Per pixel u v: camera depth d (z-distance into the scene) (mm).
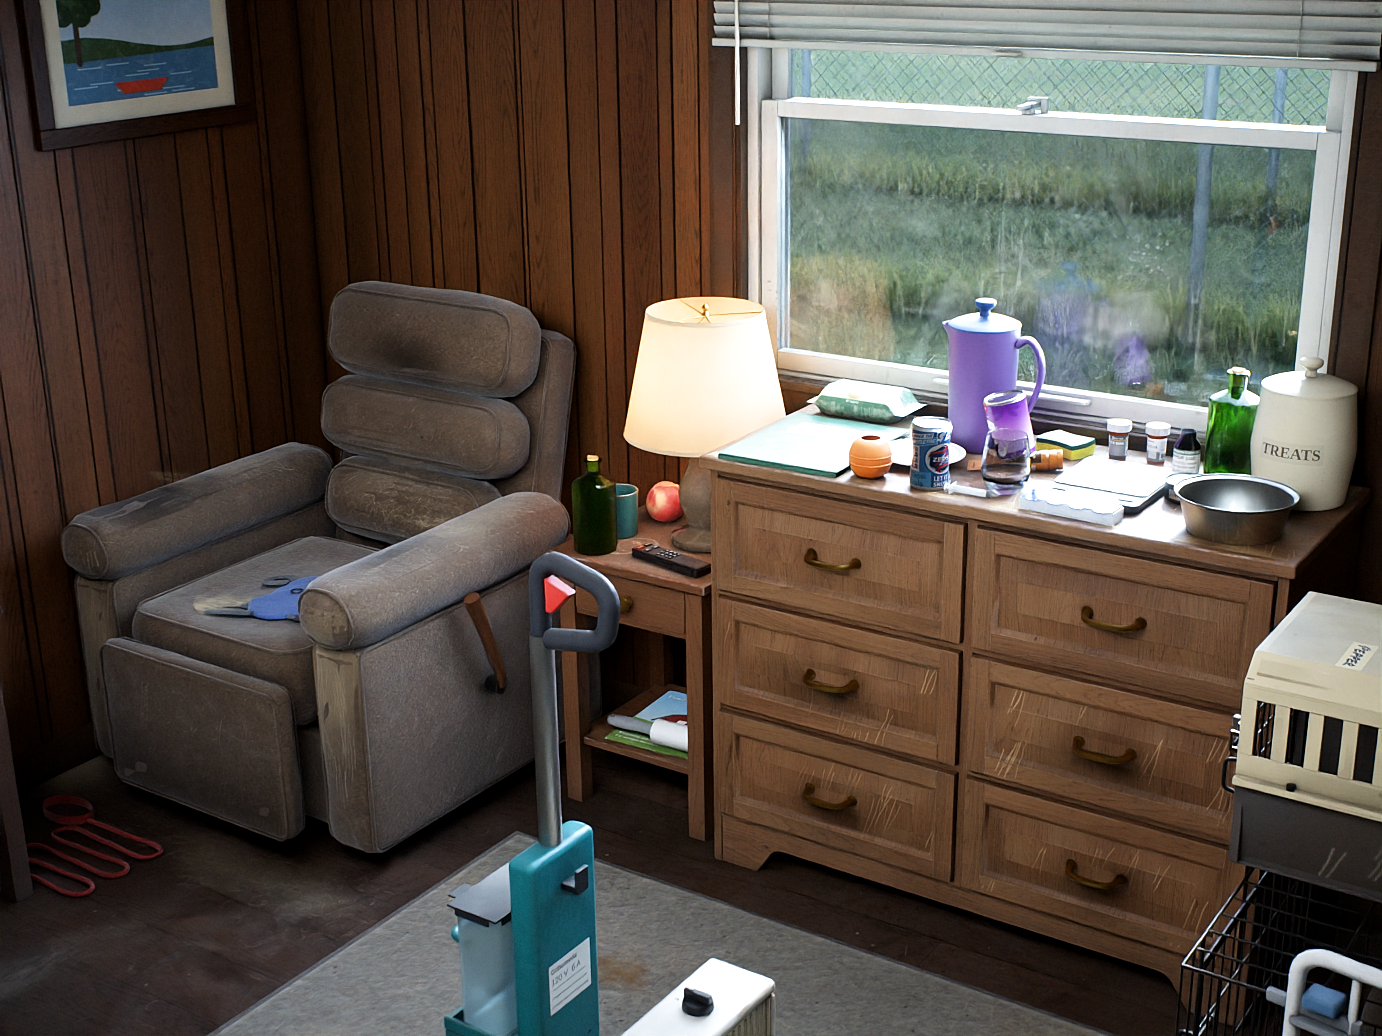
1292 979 1913
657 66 3656
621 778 3907
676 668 4079
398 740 3464
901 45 3294
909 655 3166
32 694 3877
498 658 3601
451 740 3594
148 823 3752
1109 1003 3097
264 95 4125
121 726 3692
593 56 3732
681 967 3210
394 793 3484
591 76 3749
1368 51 2857
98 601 3741
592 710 4006
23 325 3698
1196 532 2834
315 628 3329
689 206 3704
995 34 3194
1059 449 3245
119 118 3795
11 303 3665
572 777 3805
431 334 3867
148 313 3958
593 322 3931
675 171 3699
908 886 3330
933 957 3238
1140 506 2950
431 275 4160
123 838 3694
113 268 3860
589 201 3844
